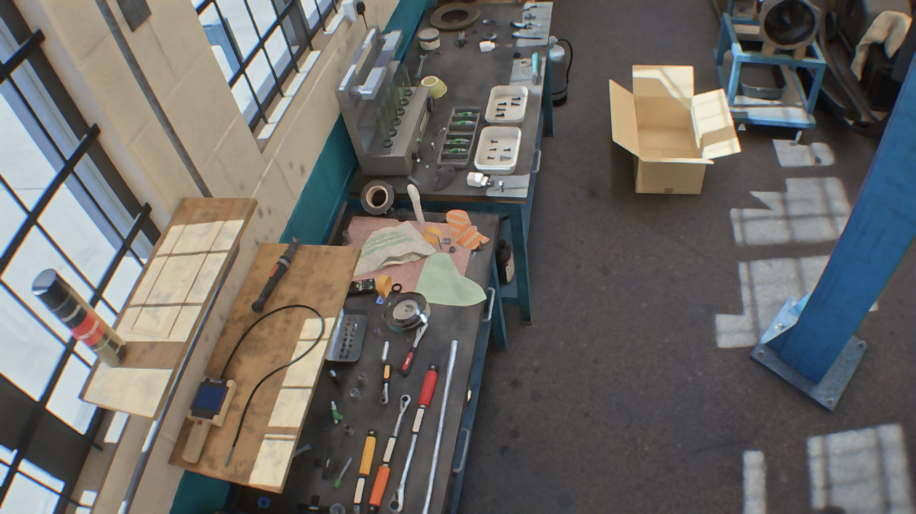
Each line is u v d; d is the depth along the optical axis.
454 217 2.200
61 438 1.072
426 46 2.864
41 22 0.916
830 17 3.912
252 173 1.691
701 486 2.227
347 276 1.628
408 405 1.730
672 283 2.880
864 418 2.242
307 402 1.397
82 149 1.084
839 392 2.329
